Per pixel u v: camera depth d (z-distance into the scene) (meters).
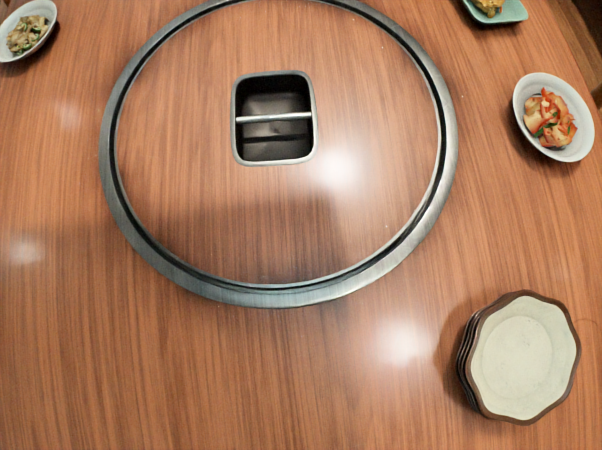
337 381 0.333
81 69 0.434
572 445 0.298
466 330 0.315
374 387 0.330
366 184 0.381
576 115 0.377
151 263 0.367
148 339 0.349
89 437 0.323
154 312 0.355
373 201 0.376
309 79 0.414
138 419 0.328
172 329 0.351
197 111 0.409
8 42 0.429
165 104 0.414
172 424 0.327
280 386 0.334
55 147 0.406
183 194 0.386
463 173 0.379
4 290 0.365
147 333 0.350
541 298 0.296
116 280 0.364
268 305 0.353
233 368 0.340
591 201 0.366
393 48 0.423
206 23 0.442
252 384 0.335
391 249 0.381
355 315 0.348
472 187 0.375
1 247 0.378
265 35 0.433
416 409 0.323
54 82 0.432
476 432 0.313
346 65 0.418
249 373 0.338
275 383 0.335
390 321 0.346
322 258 0.364
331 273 0.360
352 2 0.441
